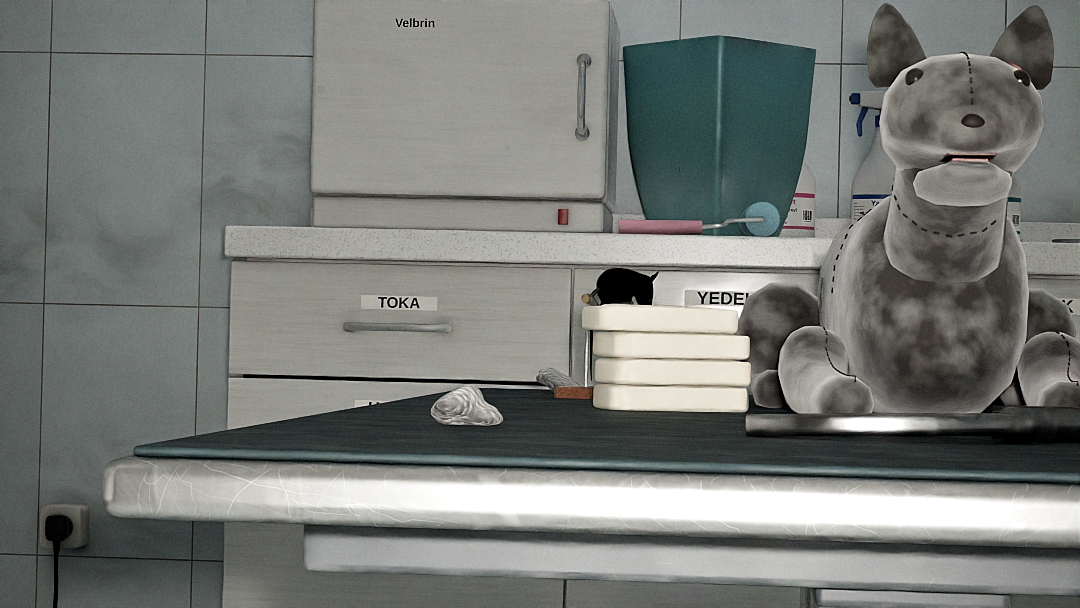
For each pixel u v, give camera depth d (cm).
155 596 351.7
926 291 125.9
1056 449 95.0
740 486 76.9
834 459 81.9
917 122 116.3
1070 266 279.6
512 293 288.2
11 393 354.0
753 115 305.6
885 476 77.4
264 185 351.2
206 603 351.1
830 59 344.4
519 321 288.1
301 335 290.3
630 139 314.5
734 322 135.5
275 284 290.7
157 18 353.0
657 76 310.0
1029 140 117.3
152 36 353.0
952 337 125.6
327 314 290.1
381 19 311.6
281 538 290.2
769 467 77.7
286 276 290.6
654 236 283.8
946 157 116.3
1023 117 115.9
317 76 312.2
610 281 160.7
